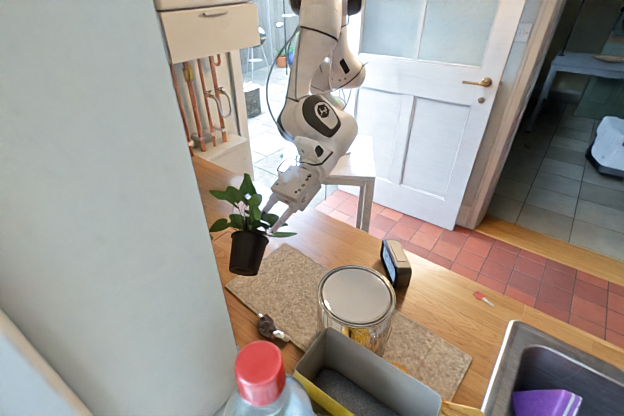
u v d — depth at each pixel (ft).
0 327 0.492
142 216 0.788
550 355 2.359
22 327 0.662
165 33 3.244
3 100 0.520
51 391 0.590
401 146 7.605
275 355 0.752
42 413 0.591
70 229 0.668
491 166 6.946
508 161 10.630
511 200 8.860
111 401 0.915
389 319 2.034
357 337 1.995
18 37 0.508
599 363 2.246
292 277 2.928
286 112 2.814
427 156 7.375
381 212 8.543
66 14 0.544
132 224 0.774
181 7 3.288
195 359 1.149
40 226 0.624
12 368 0.522
